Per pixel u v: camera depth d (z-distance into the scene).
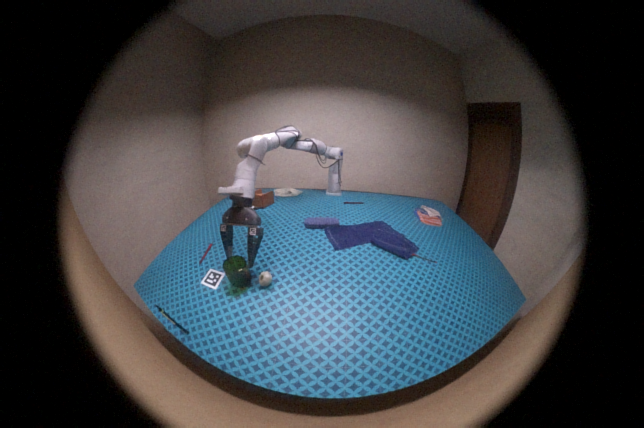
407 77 0.893
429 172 1.390
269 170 1.481
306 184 1.542
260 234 0.395
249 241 0.388
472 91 0.601
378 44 0.698
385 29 0.514
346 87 1.057
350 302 0.375
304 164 1.447
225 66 0.807
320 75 0.998
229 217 0.396
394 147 1.313
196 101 0.901
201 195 1.487
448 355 0.145
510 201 0.548
